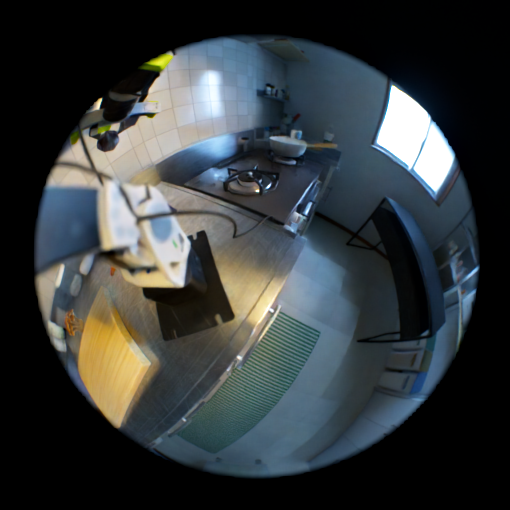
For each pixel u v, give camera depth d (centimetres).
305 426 39.3
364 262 120.5
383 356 65.0
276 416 50.0
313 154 60.2
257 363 77.1
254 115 54.8
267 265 21.9
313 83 32.8
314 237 135.7
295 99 55.2
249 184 40.2
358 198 102.0
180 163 42.8
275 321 93.9
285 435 34.6
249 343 85.6
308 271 115.7
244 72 20.9
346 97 30.9
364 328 85.1
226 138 53.1
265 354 80.8
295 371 72.6
